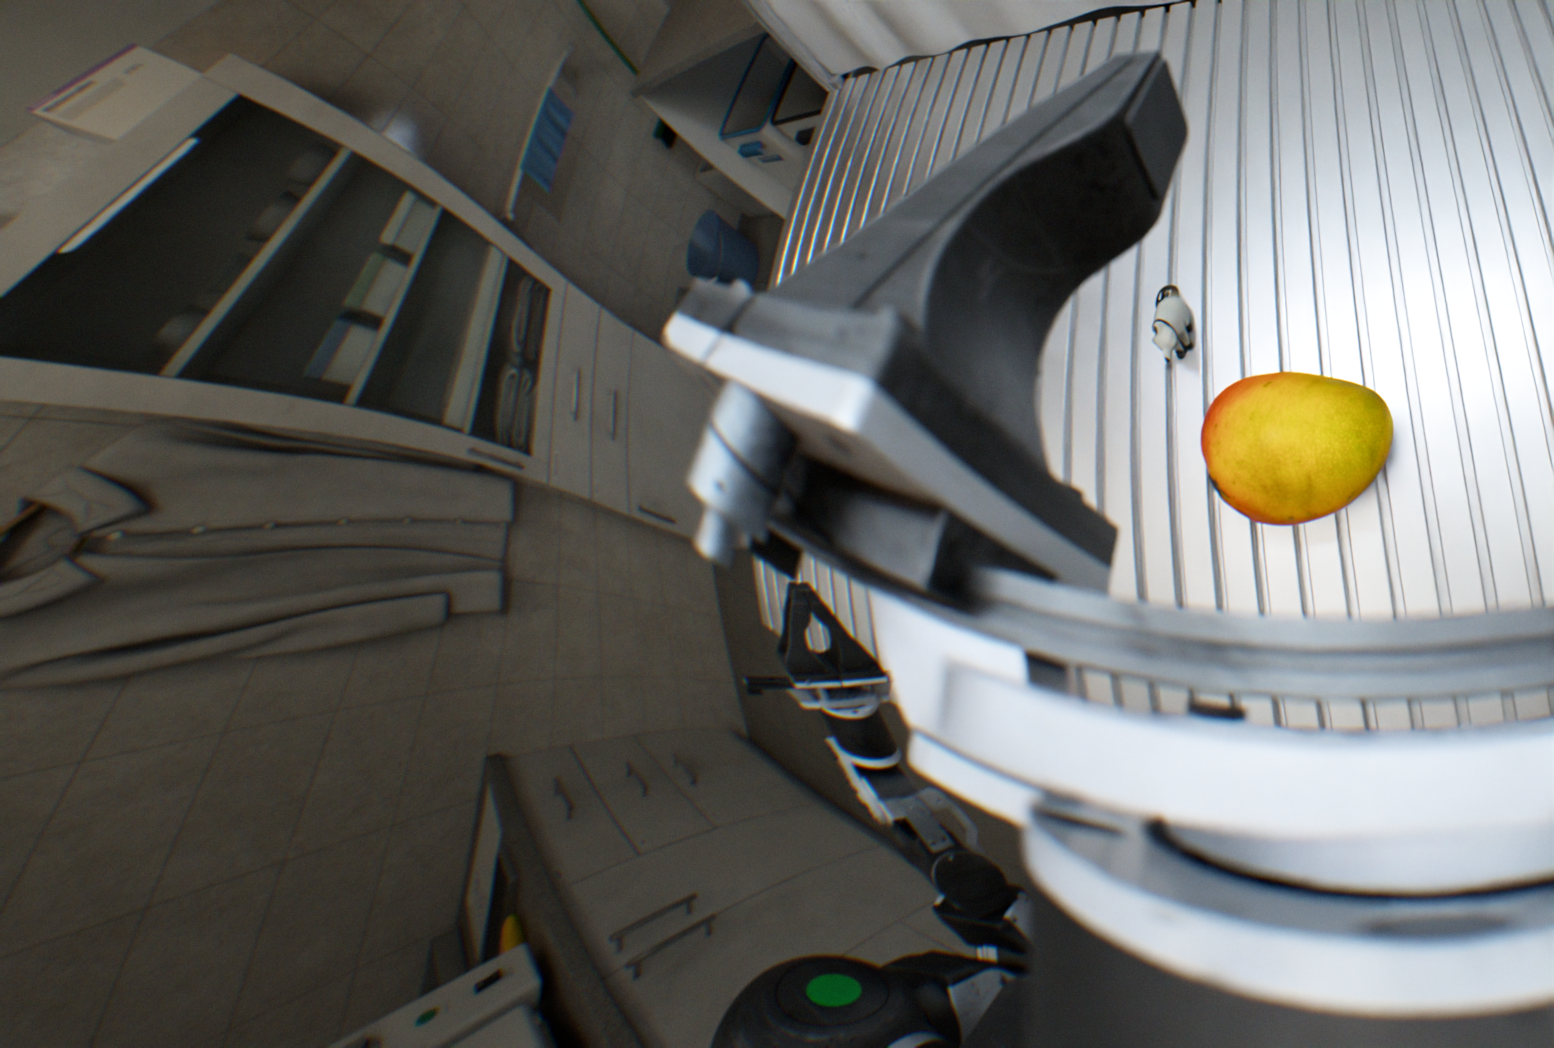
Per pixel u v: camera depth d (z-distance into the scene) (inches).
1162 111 3.72
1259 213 23.46
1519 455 17.80
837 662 6.35
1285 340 20.99
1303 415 15.28
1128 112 3.31
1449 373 19.99
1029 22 29.77
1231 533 16.71
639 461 19.28
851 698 5.68
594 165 29.17
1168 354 18.38
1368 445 15.47
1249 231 23.04
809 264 2.07
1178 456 18.22
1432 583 15.60
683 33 32.08
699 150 40.27
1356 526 16.79
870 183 25.27
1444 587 15.84
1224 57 28.13
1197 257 22.51
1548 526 16.37
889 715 24.62
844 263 2.09
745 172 47.88
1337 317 20.94
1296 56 27.84
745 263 52.91
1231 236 22.96
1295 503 14.24
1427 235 23.02
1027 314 2.80
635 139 38.96
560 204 20.54
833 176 25.79
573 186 23.93
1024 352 2.69
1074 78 28.13
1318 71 27.25
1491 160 24.67
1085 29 30.02
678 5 35.72
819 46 27.90
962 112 27.48
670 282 42.01
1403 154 24.57
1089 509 2.19
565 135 20.11
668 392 29.79
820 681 5.16
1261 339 20.59
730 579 27.10
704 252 49.68
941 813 17.10
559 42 21.89
